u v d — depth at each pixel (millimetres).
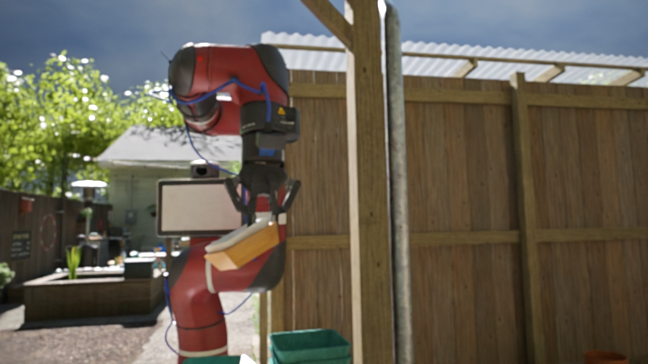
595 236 2919
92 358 4034
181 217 1247
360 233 1255
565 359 2826
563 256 2900
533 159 2929
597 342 2885
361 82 1303
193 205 1250
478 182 2829
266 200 1139
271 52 785
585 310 2892
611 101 3056
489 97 2864
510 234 2793
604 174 3030
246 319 5551
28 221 7952
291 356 642
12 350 4367
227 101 1155
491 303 2761
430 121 2804
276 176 758
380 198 1278
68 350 4330
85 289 5832
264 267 1115
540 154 2944
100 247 10195
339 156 2658
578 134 3022
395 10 1372
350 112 1342
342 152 2665
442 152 2799
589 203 2982
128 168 13678
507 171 2880
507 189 2866
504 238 2782
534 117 2963
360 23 1322
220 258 695
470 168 2828
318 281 2555
